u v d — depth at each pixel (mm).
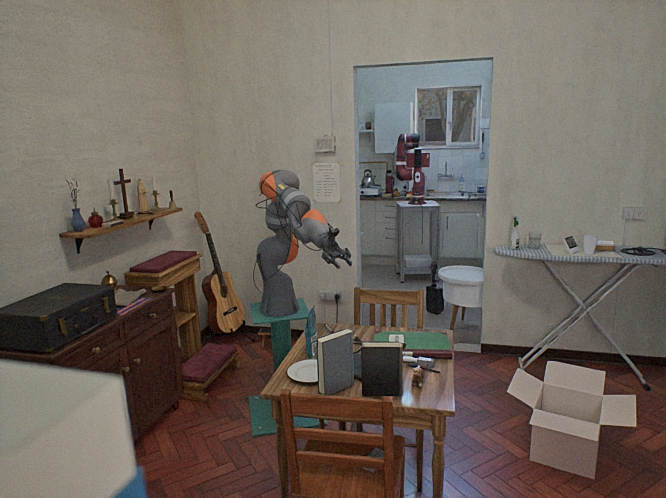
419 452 2302
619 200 3285
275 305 2799
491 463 2539
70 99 2723
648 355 3474
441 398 1785
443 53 3344
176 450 2726
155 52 3449
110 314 2476
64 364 2185
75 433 200
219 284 3890
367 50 3464
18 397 209
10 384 221
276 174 2557
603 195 3302
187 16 3736
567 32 3131
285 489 1992
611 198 3294
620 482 2377
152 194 3359
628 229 3313
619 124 3179
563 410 2697
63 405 202
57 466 192
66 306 2200
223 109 3841
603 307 3474
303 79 3627
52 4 2586
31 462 181
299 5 3509
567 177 3332
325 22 3491
